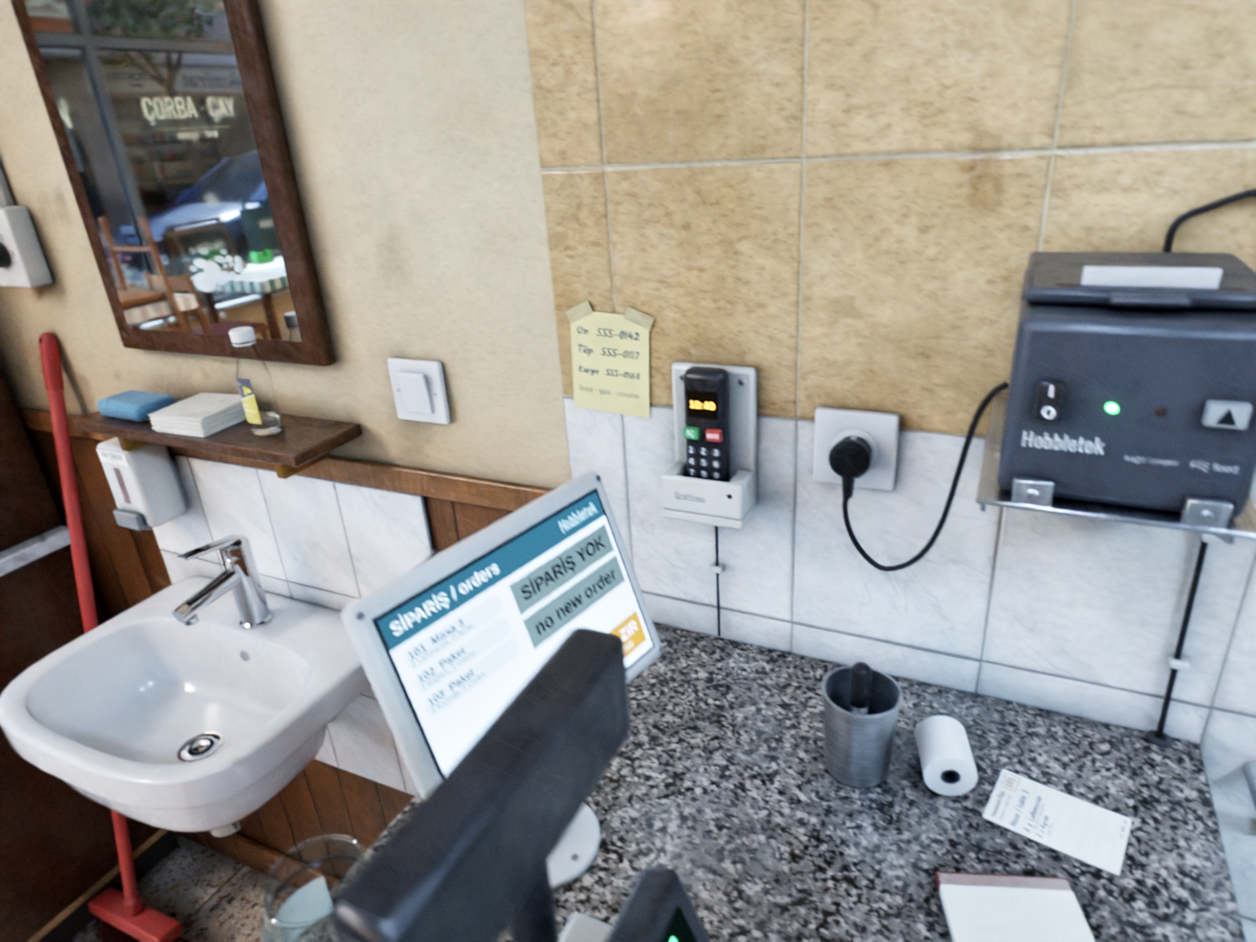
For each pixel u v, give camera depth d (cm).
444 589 57.2
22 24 108.8
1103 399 51.3
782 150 75.5
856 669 73.7
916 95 69.1
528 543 63.3
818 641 95.7
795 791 77.7
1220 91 60.5
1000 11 64.3
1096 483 53.5
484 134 88.3
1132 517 52.6
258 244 106.0
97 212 117.2
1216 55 59.8
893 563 87.5
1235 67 59.6
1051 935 62.0
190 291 115.3
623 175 83.2
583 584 67.0
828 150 73.8
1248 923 86.3
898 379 79.4
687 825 74.8
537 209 89.2
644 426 94.2
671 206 82.3
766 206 78.2
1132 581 77.4
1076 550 78.5
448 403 106.0
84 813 169.2
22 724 110.7
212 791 101.0
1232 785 81.1
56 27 106.1
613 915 66.8
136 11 99.3
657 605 104.2
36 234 128.8
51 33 107.0
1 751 153.0
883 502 85.1
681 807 76.8
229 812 107.0
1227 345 47.3
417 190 94.9
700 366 84.9
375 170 96.4
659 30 76.0
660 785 79.5
